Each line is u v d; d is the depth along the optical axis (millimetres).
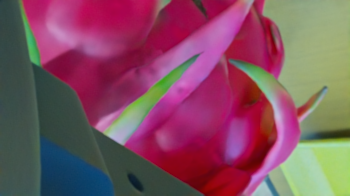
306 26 444
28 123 53
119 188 95
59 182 86
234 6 172
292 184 484
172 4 191
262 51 214
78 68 182
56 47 182
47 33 183
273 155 200
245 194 211
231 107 197
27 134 53
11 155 51
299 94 473
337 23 432
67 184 87
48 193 87
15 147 51
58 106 89
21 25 54
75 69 182
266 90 189
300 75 465
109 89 182
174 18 190
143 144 187
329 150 476
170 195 105
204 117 188
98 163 88
